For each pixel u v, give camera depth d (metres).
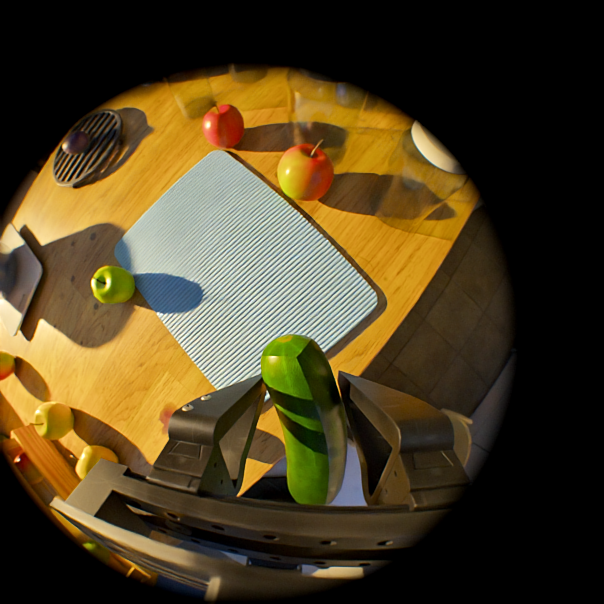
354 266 0.237
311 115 0.238
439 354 0.960
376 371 1.023
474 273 0.909
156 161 0.279
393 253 0.228
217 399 0.093
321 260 0.239
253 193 0.251
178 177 0.273
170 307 0.271
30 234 0.333
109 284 0.244
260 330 0.253
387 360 1.013
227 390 0.105
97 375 0.301
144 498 0.055
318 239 0.239
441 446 0.052
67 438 0.320
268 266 0.250
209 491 0.059
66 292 0.311
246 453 0.103
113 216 0.293
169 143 0.275
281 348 0.111
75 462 0.319
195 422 0.074
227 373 0.260
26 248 0.312
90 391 0.305
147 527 0.069
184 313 0.268
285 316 0.247
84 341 0.304
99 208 0.298
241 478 0.097
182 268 0.268
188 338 0.268
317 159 0.187
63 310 0.313
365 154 0.229
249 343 0.255
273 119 0.248
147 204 0.282
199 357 0.266
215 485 0.070
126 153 0.290
